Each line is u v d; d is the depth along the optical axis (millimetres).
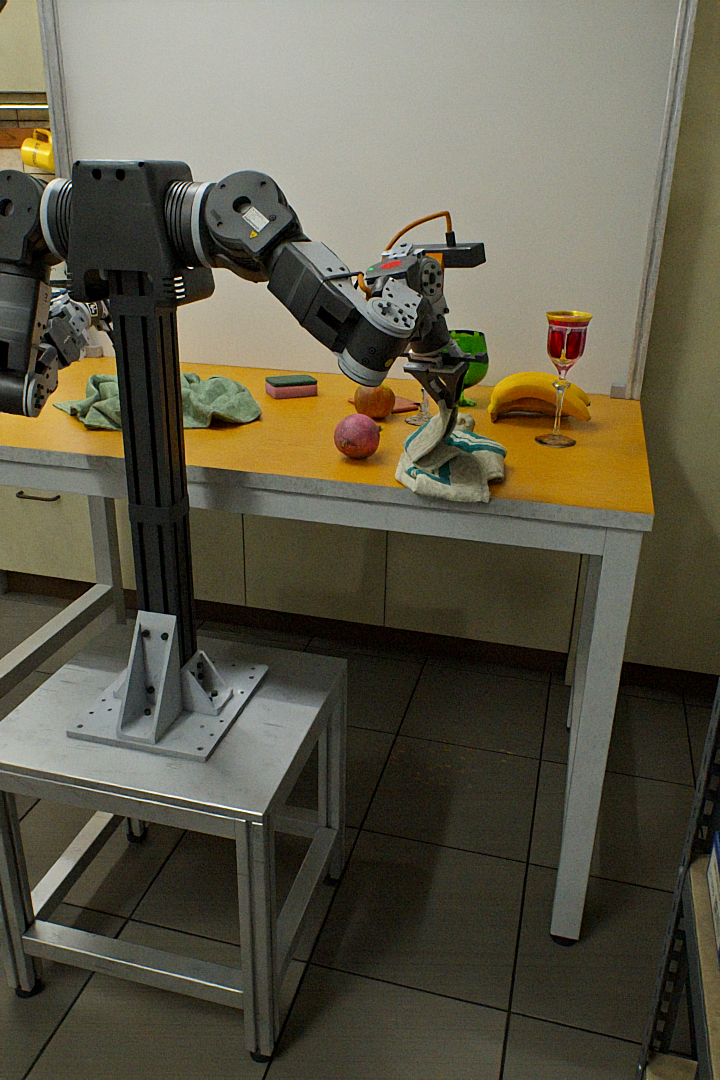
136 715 1268
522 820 1798
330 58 1715
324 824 1568
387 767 1951
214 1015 1369
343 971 1451
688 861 1053
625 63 1589
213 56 1770
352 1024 1359
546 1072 1292
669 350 1891
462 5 1622
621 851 1720
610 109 1622
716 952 939
